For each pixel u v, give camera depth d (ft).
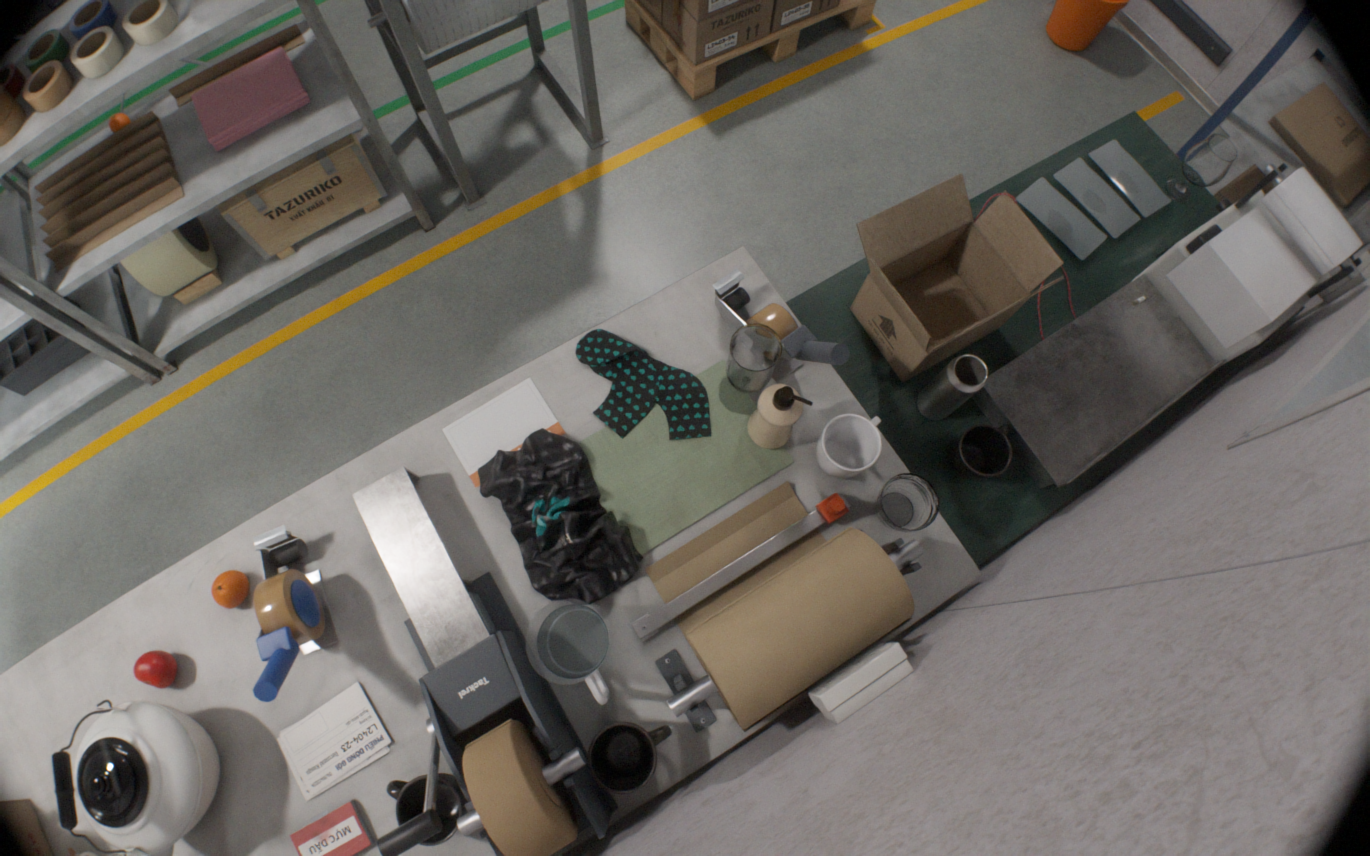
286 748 3.127
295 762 3.109
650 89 7.606
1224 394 3.748
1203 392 4.077
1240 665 1.110
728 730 3.197
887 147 7.383
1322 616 1.040
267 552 3.311
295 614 3.017
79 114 3.937
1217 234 3.617
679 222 7.072
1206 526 1.929
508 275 6.879
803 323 4.195
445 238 7.009
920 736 1.889
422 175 7.249
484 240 7.001
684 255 6.955
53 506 6.130
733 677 2.611
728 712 3.222
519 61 7.739
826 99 7.580
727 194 7.178
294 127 5.384
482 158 7.314
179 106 5.482
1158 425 4.008
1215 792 0.850
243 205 5.681
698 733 3.193
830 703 2.574
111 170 5.197
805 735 2.705
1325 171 5.239
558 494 3.406
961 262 4.199
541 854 2.536
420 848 3.024
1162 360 3.926
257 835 3.019
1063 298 4.263
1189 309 3.930
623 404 3.667
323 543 3.450
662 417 3.650
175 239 5.608
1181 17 7.239
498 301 6.790
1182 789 0.912
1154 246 4.397
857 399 4.047
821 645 2.665
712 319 3.838
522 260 6.931
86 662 3.241
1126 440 3.978
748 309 3.857
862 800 1.699
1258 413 2.742
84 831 2.975
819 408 3.681
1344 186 5.200
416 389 6.507
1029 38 7.955
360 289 6.828
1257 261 3.548
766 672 2.625
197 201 5.173
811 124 7.468
